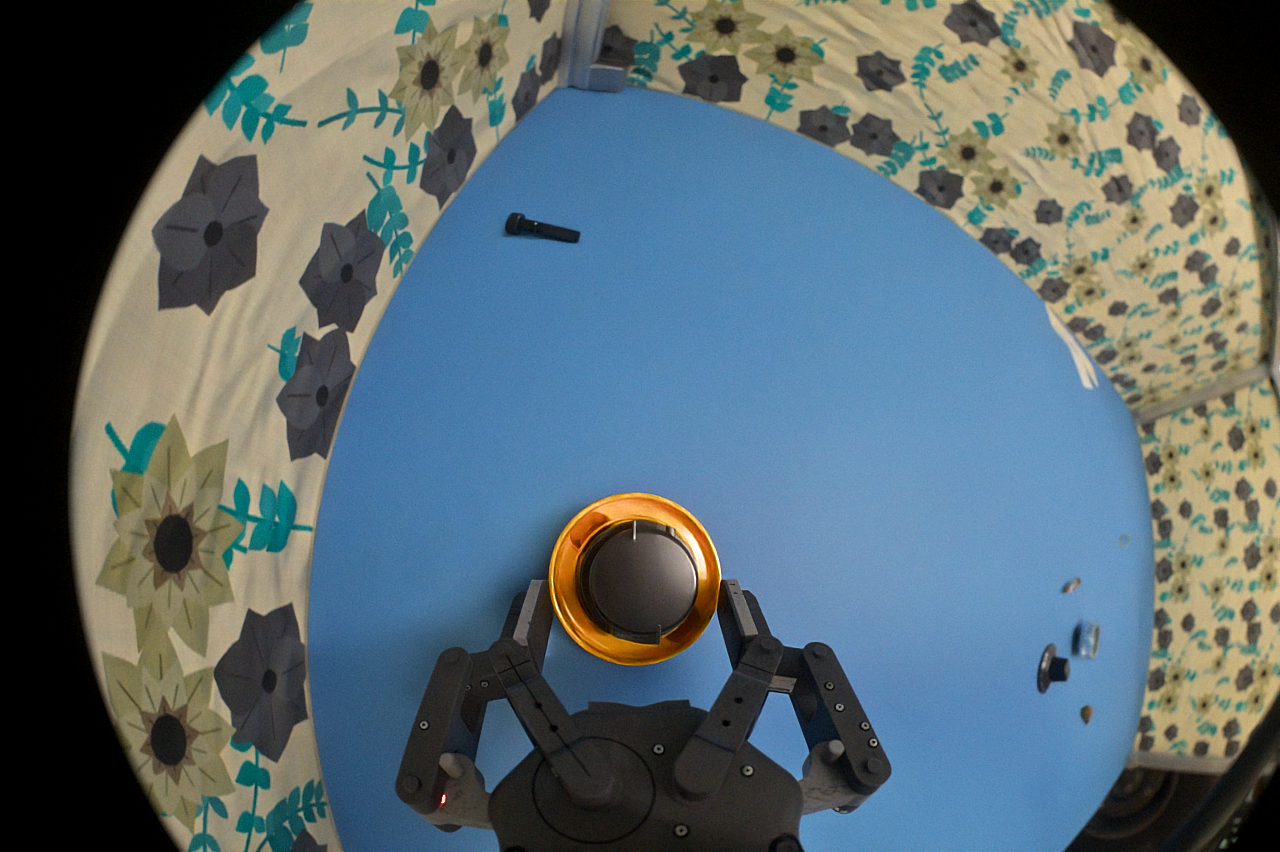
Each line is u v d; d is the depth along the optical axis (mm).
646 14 183
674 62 253
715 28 203
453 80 111
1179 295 271
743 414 230
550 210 219
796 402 243
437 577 162
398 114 91
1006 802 250
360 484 155
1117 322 444
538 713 86
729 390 230
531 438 190
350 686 131
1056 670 275
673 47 231
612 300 219
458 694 90
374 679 138
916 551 252
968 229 422
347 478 152
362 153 86
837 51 212
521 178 218
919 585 248
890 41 178
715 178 273
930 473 272
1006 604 281
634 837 63
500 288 199
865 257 307
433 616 157
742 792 77
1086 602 354
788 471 231
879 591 236
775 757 194
